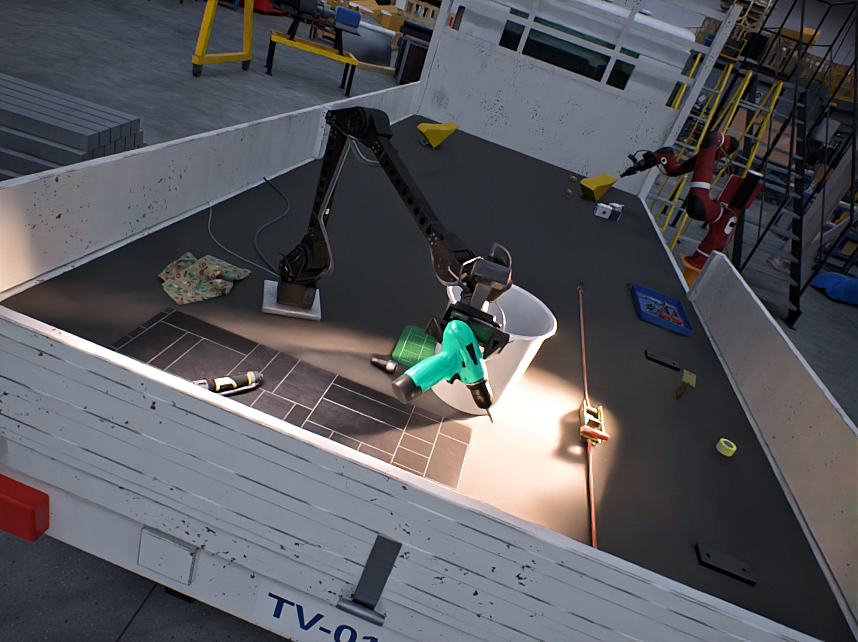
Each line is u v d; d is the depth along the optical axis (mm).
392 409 1369
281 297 1580
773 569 1300
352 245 2114
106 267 1510
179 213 1884
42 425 942
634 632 851
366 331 1634
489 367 1364
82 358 862
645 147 4538
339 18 9354
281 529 923
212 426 858
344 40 12923
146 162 1616
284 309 1569
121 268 1528
